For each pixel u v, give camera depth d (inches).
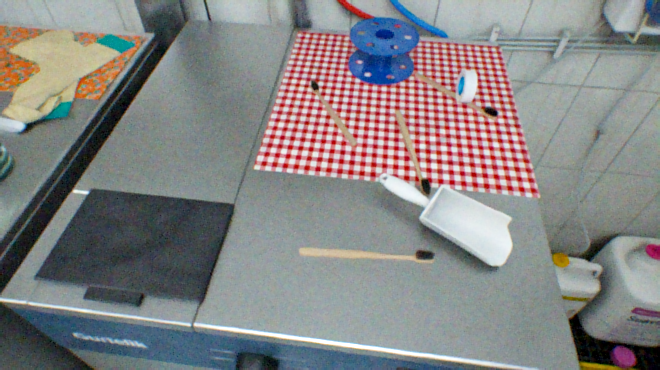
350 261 21.93
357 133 28.30
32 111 28.22
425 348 19.03
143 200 23.94
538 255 22.24
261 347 20.60
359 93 31.15
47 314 21.03
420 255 21.99
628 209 54.91
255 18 41.31
